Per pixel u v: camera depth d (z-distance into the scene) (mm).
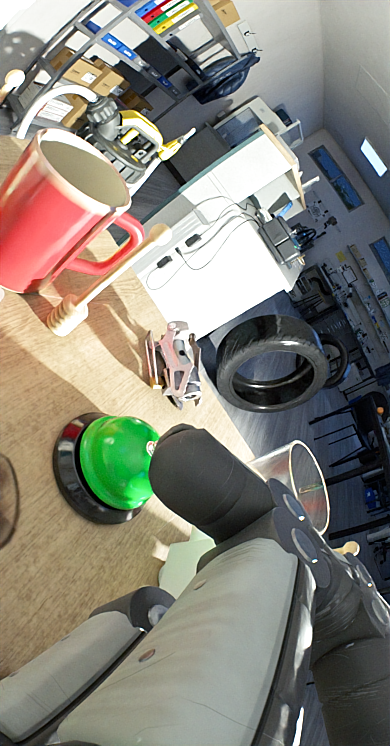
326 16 1533
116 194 197
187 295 1449
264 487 58
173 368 267
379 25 1104
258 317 1745
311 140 5122
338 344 3545
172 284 1455
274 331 1640
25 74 1237
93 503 166
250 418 2185
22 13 750
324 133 4963
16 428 162
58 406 193
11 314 190
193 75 1760
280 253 1293
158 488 53
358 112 2983
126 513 181
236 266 1322
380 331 5953
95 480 162
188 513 52
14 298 197
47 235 162
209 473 52
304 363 2049
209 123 3242
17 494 144
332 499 2934
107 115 708
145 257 1345
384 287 5714
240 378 2174
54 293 230
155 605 58
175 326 280
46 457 170
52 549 144
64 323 208
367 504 4273
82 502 164
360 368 6428
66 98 1557
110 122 737
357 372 5812
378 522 2215
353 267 5822
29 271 183
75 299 209
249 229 1244
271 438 2326
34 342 197
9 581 116
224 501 52
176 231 1255
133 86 1997
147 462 168
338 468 3602
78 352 227
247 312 3235
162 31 1184
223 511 52
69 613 129
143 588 60
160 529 211
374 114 2619
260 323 1707
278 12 1487
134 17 971
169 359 270
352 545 199
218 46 1844
